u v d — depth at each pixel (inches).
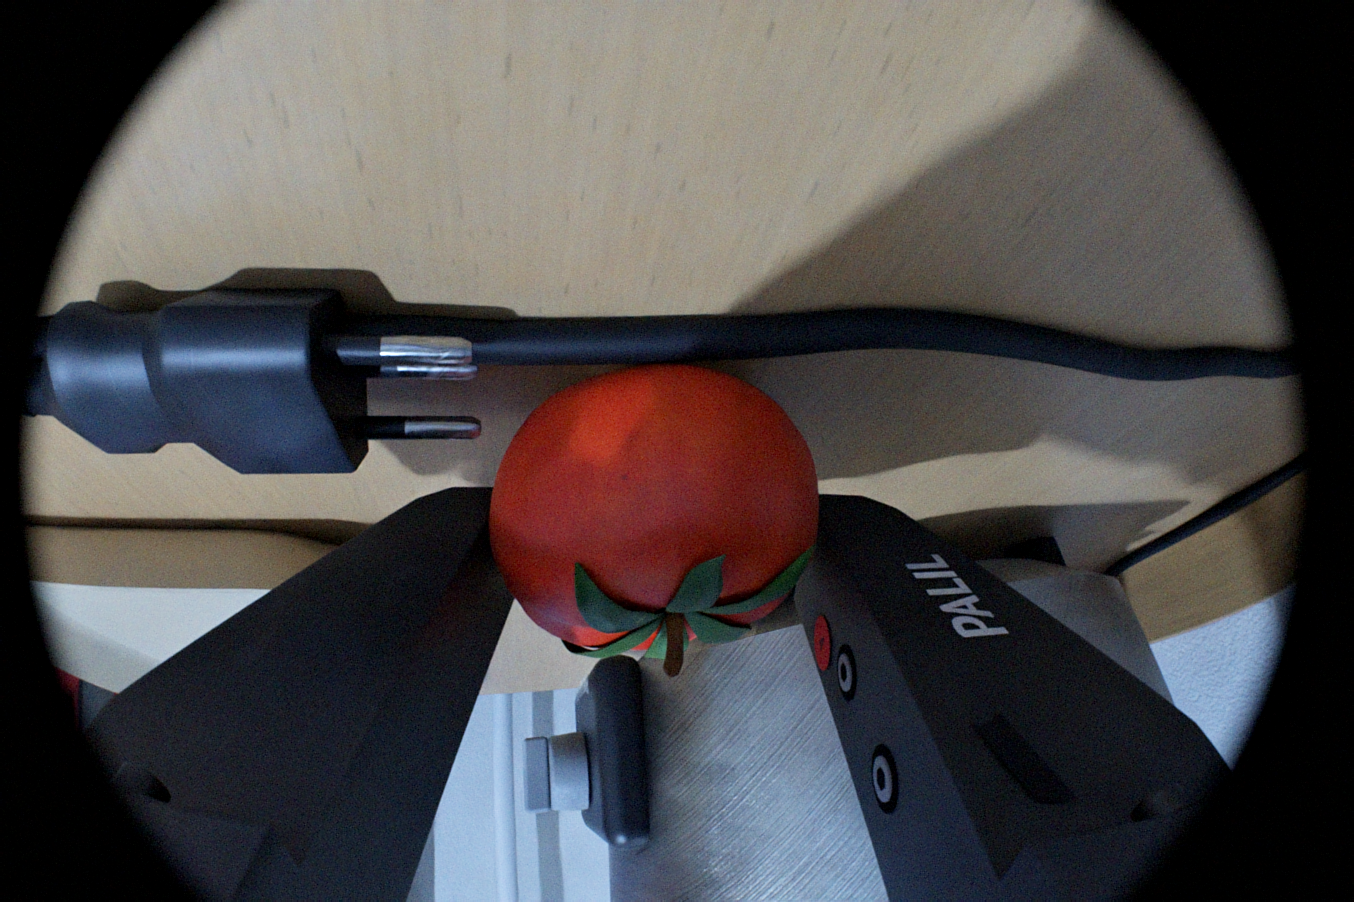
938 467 5.98
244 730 2.06
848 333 3.45
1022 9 1.99
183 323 2.34
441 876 24.19
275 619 2.70
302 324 2.48
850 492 6.30
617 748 7.78
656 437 2.99
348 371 3.10
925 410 4.87
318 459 3.14
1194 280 3.61
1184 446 6.42
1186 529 9.85
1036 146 2.61
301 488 4.77
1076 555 10.76
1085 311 3.85
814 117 2.42
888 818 2.51
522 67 2.09
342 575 3.07
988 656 2.59
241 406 2.62
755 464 3.04
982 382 4.56
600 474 2.99
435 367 3.20
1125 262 3.41
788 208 2.86
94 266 2.45
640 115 2.34
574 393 3.36
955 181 2.78
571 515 2.99
